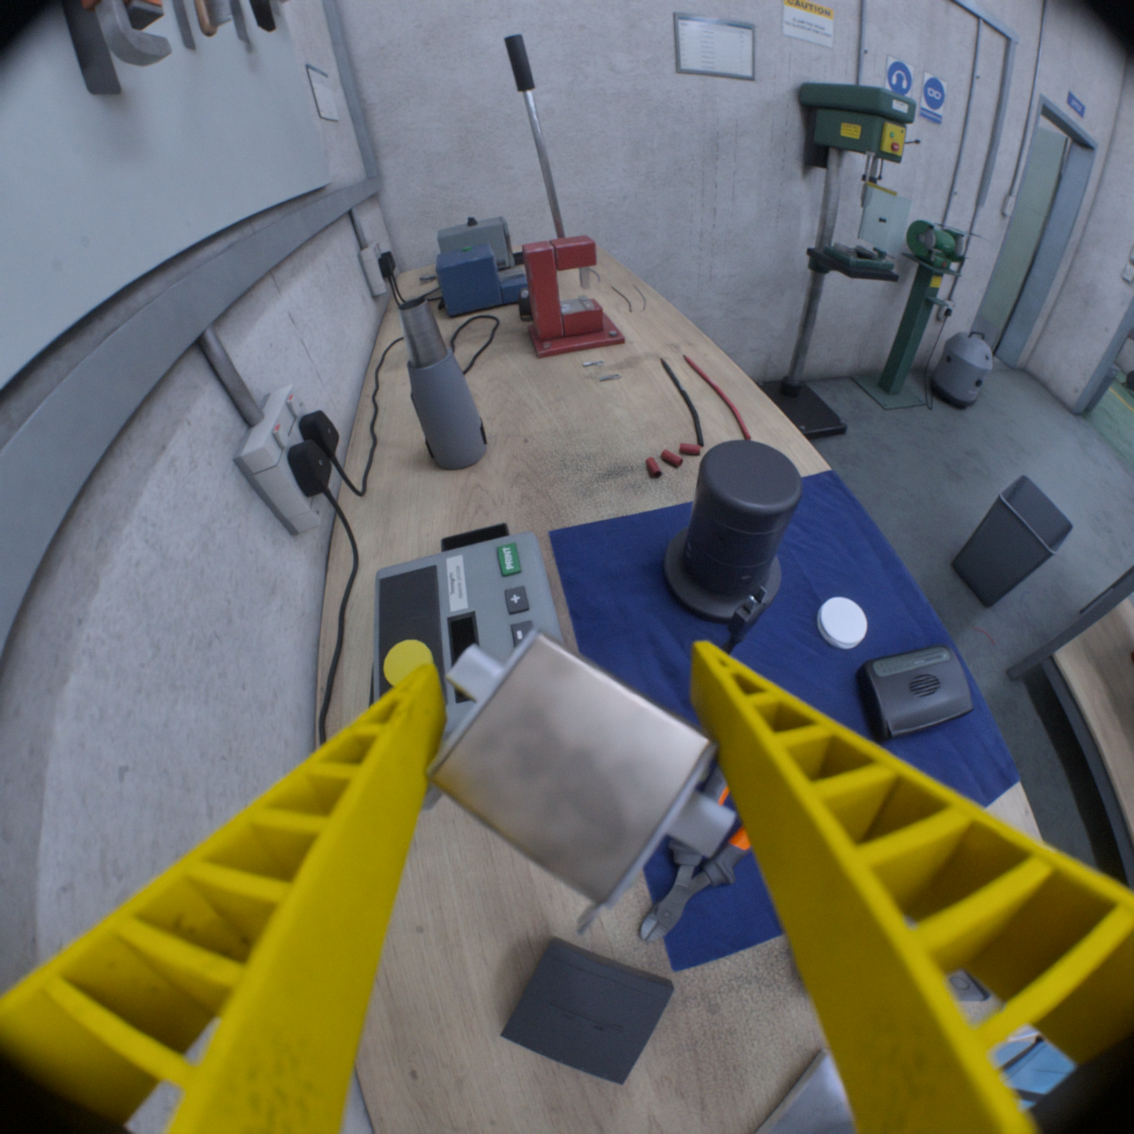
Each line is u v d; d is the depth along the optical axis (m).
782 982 0.223
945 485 1.651
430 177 1.112
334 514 0.582
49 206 0.091
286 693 0.367
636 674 0.402
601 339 0.764
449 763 0.088
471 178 1.151
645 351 0.752
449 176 1.126
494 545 0.414
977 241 1.467
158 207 0.196
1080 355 1.749
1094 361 1.637
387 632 0.365
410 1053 0.204
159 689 0.211
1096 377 1.665
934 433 1.877
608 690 0.094
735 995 0.224
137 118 0.132
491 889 0.298
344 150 0.765
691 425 0.610
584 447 0.600
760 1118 0.145
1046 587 1.256
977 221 1.362
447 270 0.840
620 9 0.708
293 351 0.508
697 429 0.594
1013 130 0.851
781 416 0.611
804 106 1.003
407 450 0.641
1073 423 1.921
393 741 0.076
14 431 0.113
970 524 1.504
